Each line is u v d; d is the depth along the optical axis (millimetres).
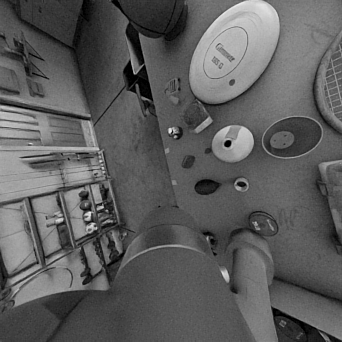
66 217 1848
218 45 325
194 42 402
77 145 2565
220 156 291
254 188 363
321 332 249
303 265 322
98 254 2243
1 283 1447
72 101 2538
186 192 530
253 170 357
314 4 243
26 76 2032
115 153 2338
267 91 309
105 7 1773
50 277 1872
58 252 1990
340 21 228
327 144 262
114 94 2012
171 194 1559
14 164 1771
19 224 1717
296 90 278
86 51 2389
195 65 375
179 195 559
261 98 319
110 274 2325
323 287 304
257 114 330
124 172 2240
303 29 257
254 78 300
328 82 248
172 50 458
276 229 327
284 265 348
